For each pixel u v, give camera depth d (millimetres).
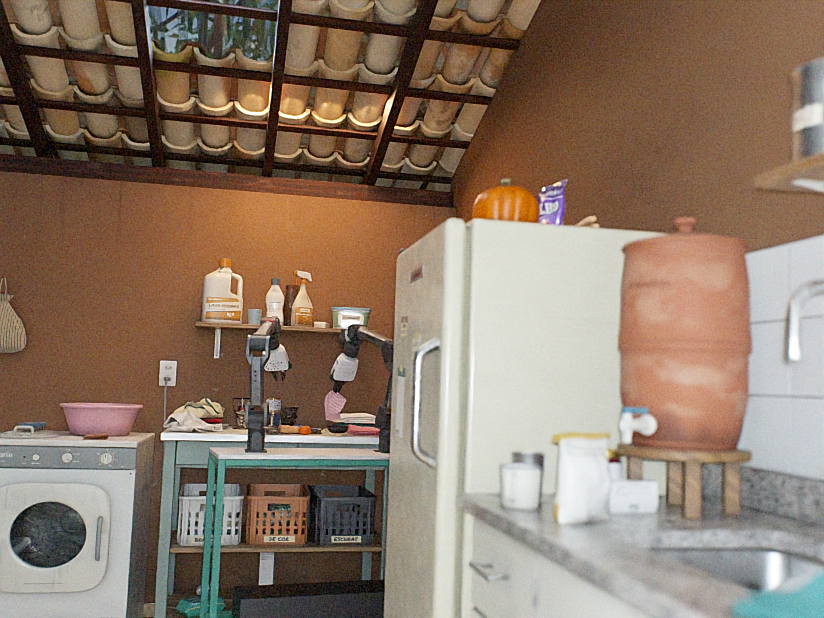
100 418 3483
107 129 3962
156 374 3920
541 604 1402
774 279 1719
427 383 2012
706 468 1900
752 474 1734
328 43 3475
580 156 2749
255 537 3484
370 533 3649
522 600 1490
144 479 3567
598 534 1350
